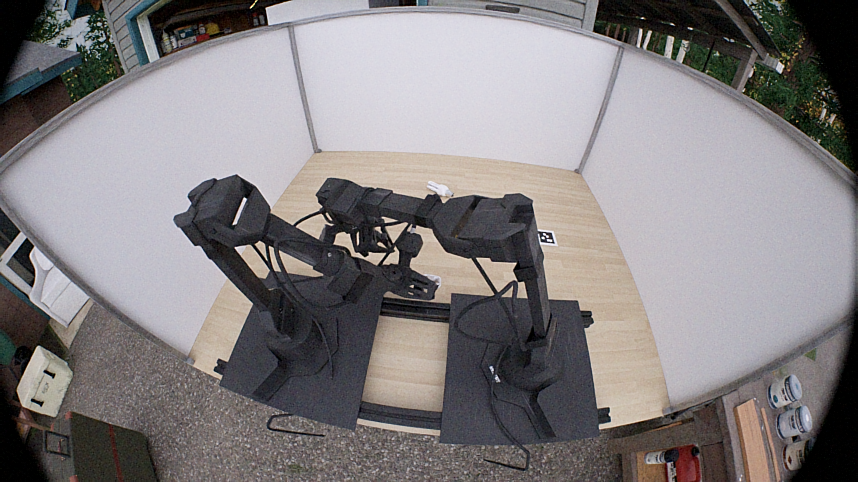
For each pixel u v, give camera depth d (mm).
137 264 414
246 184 323
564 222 950
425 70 974
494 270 800
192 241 257
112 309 326
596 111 963
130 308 386
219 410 1097
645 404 471
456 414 484
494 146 1205
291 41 874
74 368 930
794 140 156
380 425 503
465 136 1189
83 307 1355
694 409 954
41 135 132
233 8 1882
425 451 1062
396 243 548
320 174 1172
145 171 414
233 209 287
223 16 2064
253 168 855
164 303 497
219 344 605
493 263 818
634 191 775
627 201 820
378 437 1109
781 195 208
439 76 987
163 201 485
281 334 467
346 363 561
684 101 472
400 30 851
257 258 828
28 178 127
